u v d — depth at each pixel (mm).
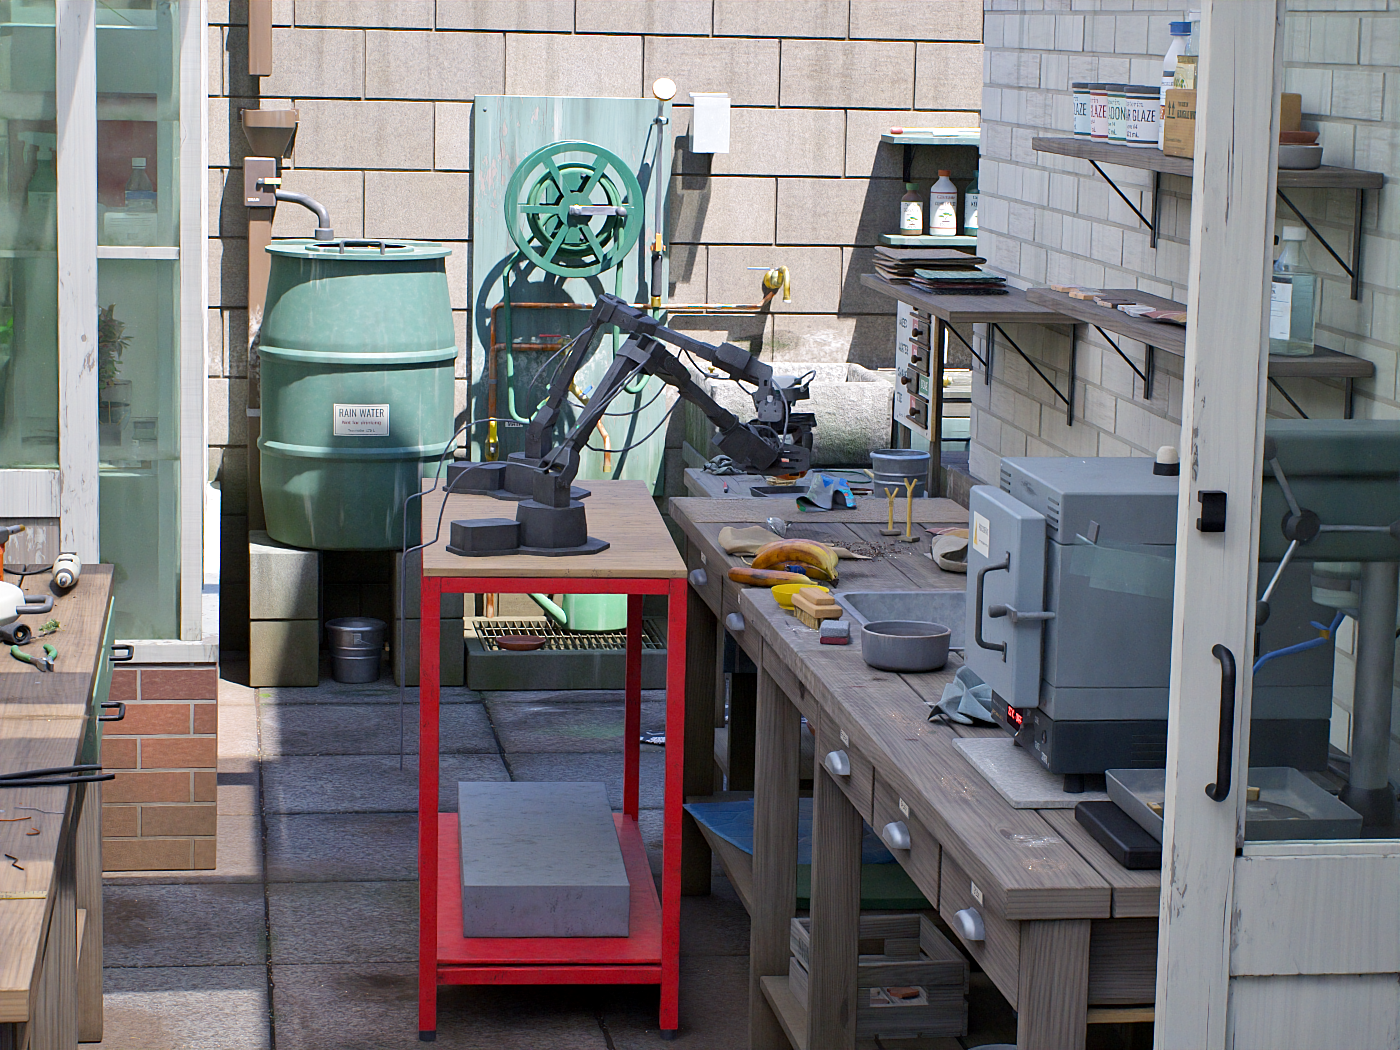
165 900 6827
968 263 6551
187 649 6984
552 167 9139
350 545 8915
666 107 9409
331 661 9104
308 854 7225
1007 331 6651
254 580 8936
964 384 9272
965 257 6547
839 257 9578
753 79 9457
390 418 8867
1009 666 4190
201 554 6992
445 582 5795
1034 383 6422
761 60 9452
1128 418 5761
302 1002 6148
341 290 8810
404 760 8160
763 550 5925
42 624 5147
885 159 9553
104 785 7009
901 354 7407
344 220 9352
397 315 8845
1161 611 4158
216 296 9331
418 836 7407
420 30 9304
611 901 6071
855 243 9578
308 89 9277
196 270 6895
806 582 5793
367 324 8815
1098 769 4179
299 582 8955
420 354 8887
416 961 6439
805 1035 5462
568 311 9460
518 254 9354
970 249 9633
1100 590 4141
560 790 6800
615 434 9537
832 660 5105
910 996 5662
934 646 5009
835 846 5179
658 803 7771
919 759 4430
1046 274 6338
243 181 9212
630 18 9377
